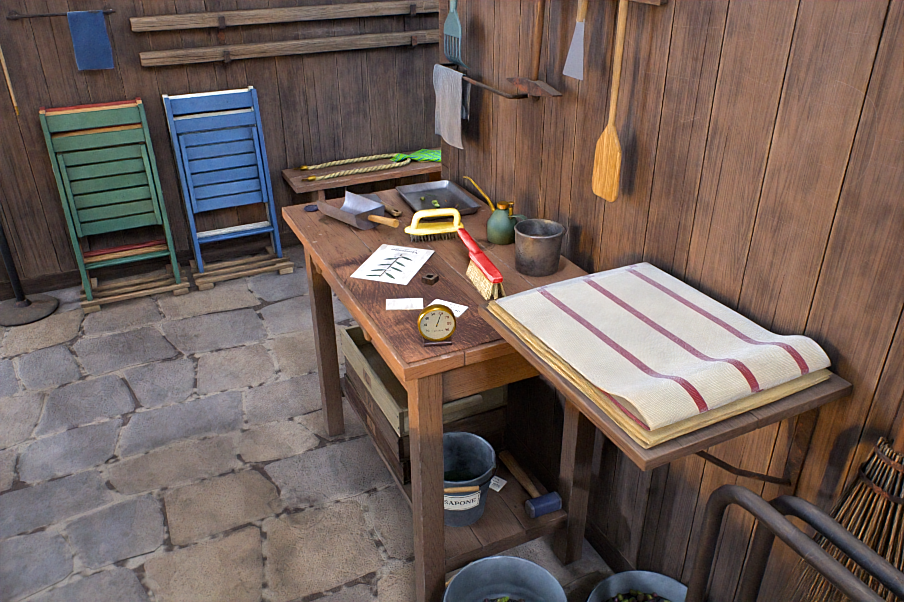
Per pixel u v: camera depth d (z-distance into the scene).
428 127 4.098
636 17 1.484
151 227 3.673
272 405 2.751
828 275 1.199
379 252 1.932
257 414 2.702
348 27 3.669
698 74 1.364
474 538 1.898
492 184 2.219
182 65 3.413
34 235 3.452
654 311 1.365
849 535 0.933
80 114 3.170
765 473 1.427
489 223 1.975
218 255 3.887
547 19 1.771
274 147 3.769
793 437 1.342
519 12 1.877
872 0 1.033
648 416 1.060
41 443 2.561
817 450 1.297
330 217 2.164
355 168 3.824
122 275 3.712
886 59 1.033
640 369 1.193
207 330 3.245
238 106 3.500
